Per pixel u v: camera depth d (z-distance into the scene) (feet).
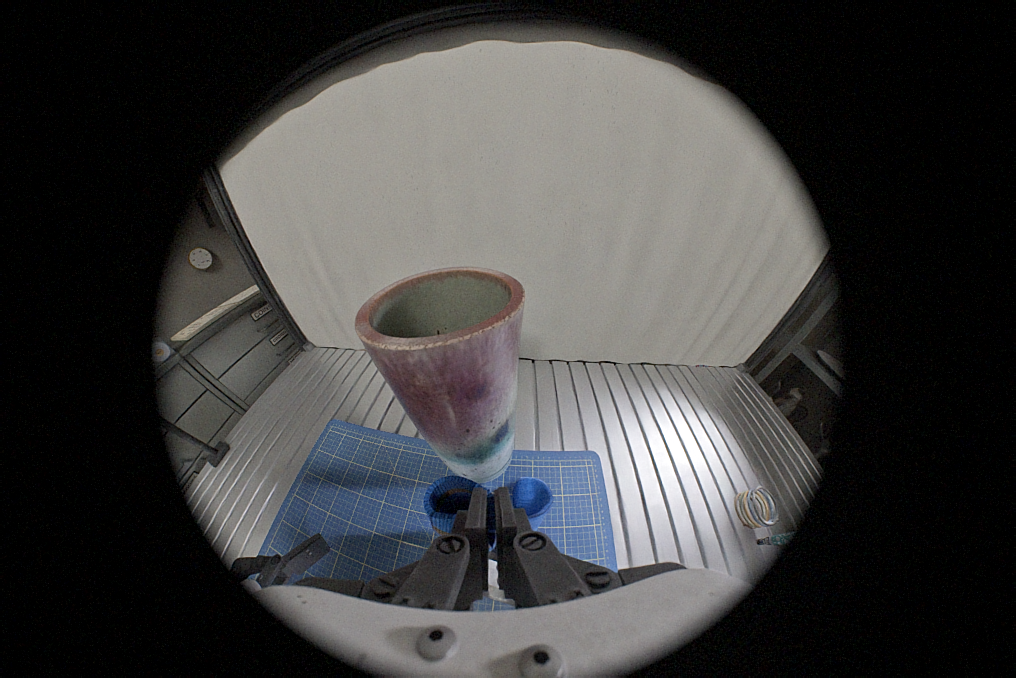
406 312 0.530
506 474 0.957
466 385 0.353
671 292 1.104
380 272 1.213
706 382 1.361
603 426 1.172
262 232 0.934
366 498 0.801
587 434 1.125
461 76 0.473
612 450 1.026
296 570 0.260
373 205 0.907
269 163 0.616
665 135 0.527
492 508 0.263
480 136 0.668
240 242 0.890
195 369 0.821
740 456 0.811
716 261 0.881
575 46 0.342
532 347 1.581
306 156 0.648
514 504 0.819
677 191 0.697
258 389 1.412
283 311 1.449
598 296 1.221
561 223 0.936
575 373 1.529
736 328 1.185
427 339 0.283
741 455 0.814
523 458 1.025
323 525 0.646
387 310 0.458
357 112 0.543
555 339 1.508
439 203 0.913
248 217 0.824
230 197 0.689
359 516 0.723
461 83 0.497
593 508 0.785
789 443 0.748
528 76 0.468
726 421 1.037
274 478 0.764
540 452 1.049
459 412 0.401
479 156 0.736
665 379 1.429
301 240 1.014
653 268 1.028
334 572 0.494
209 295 1.291
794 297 0.833
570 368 1.582
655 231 0.879
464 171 0.797
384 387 1.424
